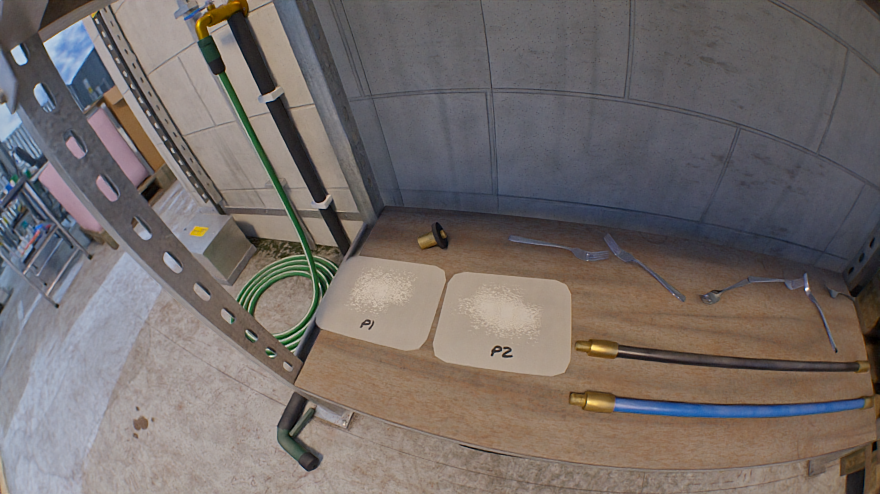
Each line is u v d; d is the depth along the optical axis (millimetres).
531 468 471
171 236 268
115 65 576
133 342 946
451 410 389
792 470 181
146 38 530
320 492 532
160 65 596
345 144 539
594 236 497
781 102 185
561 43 343
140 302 1086
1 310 1934
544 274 481
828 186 178
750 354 266
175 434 675
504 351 419
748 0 126
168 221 1461
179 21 481
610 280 437
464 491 479
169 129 747
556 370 379
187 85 634
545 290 460
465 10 359
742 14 149
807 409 144
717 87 254
